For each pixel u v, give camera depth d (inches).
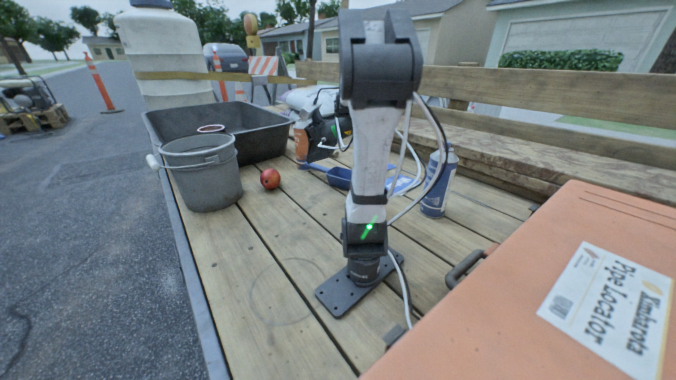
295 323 15.52
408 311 15.60
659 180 23.10
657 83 24.88
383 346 14.26
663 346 9.36
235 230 23.73
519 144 32.30
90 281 46.91
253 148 36.23
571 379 8.45
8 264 50.85
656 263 13.04
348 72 10.15
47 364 34.38
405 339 9.67
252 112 51.14
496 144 32.35
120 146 115.65
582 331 9.88
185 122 49.99
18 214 66.78
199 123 51.63
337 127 22.52
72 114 178.25
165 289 45.22
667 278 12.16
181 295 44.08
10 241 57.12
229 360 13.69
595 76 28.11
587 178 23.59
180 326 39.06
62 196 75.13
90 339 37.36
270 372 13.15
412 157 40.03
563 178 24.91
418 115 48.50
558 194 19.40
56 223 63.12
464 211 26.29
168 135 48.42
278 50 83.17
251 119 52.08
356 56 10.09
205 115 52.06
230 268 19.53
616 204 18.08
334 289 17.25
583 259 13.30
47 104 141.23
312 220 25.04
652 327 10.01
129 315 40.76
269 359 13.71
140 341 37.06
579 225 15.93
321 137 24.10
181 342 36.89
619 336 9.70
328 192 30.14
